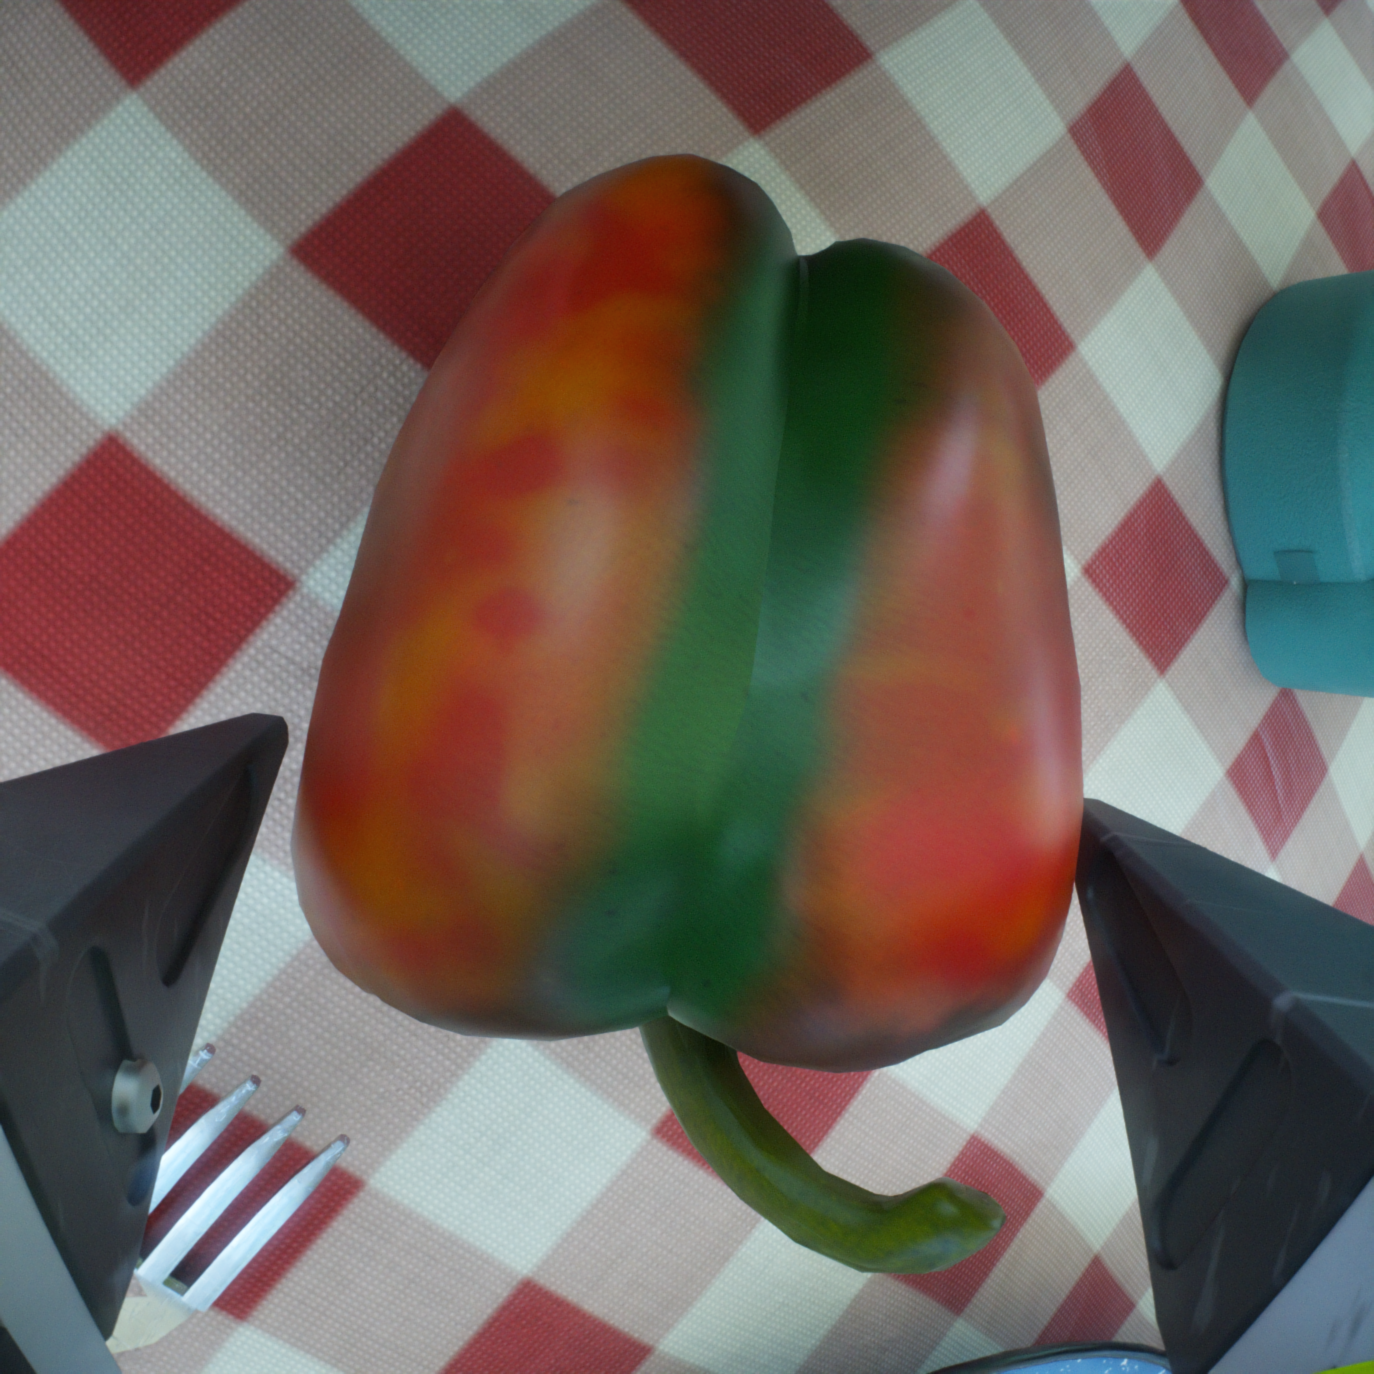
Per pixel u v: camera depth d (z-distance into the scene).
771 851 0.084
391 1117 0.143
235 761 0.093
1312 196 0.216
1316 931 0.083
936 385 0.092
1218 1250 0.071
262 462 0.127
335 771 0.090
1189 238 0.196
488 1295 0.152
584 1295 0.159
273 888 0.133
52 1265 0.057
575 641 0.081
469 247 0.136
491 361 0.091
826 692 0.084
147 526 0.122
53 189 0.111
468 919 0.083
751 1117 0.102
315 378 0.129
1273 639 0.201
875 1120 0.181
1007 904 0.088
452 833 0.082
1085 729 0.193
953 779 0.085
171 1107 0.079
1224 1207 0.072
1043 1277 0.208
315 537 0.131
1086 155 0.182
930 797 0.085
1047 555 0.096
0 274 0.110
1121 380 0.190
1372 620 0.180
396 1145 0.143
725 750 0.085
